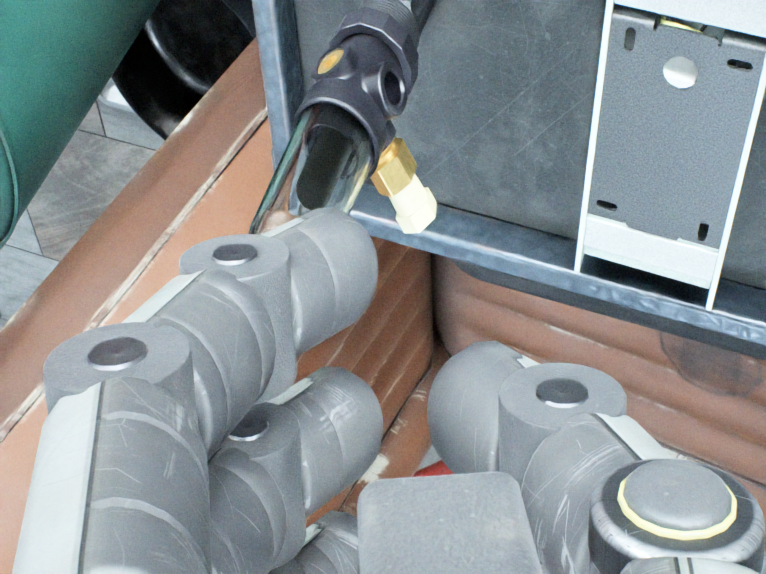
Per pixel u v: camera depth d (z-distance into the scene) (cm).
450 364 24.5
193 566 13.8
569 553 19.9
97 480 14.3
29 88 109.1
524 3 49.2
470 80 53.0
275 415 22.8
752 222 52.2
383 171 47.3
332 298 22.1
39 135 112.5
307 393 23.7
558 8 48.8
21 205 114.8
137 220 85.7
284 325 21.2
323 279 21.9
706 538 18.0
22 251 240.8
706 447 120.6
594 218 51.4
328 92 44.3
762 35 42.5
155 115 183.5
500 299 121.7
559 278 56.5
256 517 20.7
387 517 9.2
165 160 89.6
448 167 57.1
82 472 14.6
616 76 45.8
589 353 120.9
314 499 22.9
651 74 45.1
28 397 76.8
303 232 22.4
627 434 21.1
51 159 118.2
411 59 47.1
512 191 56.5
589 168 49.3
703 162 46.9
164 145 91.0
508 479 9.6
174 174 88.2
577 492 20.1
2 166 108.7
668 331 61.6
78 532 13.4
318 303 21.8
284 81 55.1
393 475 125.2
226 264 20.9
